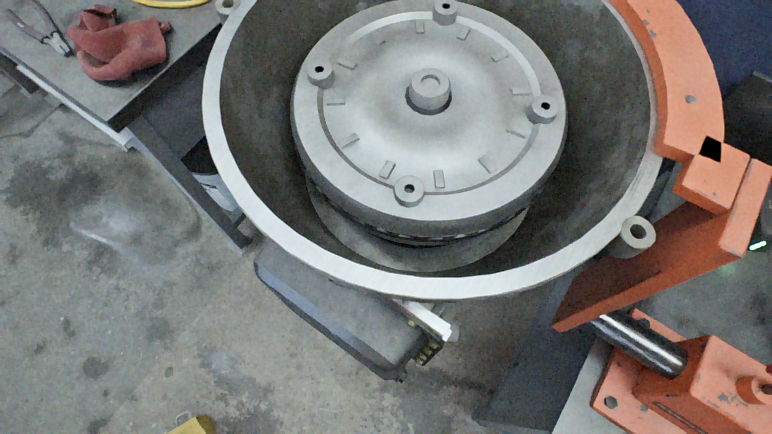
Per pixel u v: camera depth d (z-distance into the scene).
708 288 0.738
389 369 0.522
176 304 1.584
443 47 0.473
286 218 0.445
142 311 1.574
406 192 0.399
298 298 0.544
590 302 0.530
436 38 0.478
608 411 0.644
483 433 1.407
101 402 1.446
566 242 0.391
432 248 0.518
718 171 0.348
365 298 0.534
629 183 0.367
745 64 0.753
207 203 1.324
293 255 0.337
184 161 1.416
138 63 0.856
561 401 1.253
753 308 0.723
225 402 1.447
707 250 0.335
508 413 1.043
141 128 0.965
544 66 0.463
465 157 0.417
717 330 0.708
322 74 0.444
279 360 1.503
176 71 0.918
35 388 1.465
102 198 1.767
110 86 0.874
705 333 0.706
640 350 0.575
